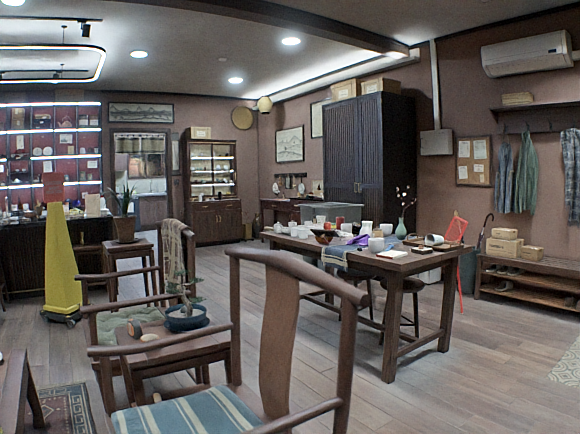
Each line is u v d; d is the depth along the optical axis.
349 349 0.752
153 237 7.447
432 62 3.673
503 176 3.116
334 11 3.081
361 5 2.930
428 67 3.761
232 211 6.481
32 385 1.385
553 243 2.797
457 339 2.403
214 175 6.666
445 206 3.796
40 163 5.033
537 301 2.655
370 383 1.943
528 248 2.779
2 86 4.341
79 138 5.330
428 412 1.609
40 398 1.646
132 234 2.265
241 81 5.599
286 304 0.975
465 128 3.486
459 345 2.306
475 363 2.032
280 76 5.371
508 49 2.764
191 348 1.231
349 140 4.142
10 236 3.218
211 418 0.995
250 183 7.102
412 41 3.757
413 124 3.985
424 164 3.982
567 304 2.430
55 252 2.721
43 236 3.414
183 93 6.176
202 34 3.567
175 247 1.775
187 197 6.230
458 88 3.486
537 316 2.615
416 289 2.274
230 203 6.445
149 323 1.450
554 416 1.371
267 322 1.044
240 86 5.919
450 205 3.741
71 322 2.673
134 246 2.177
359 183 4.070
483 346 2.244
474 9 2.767
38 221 3.157
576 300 2.551
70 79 4.002
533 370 1.826
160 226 2.011
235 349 1.241
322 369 2.137
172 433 0.911
